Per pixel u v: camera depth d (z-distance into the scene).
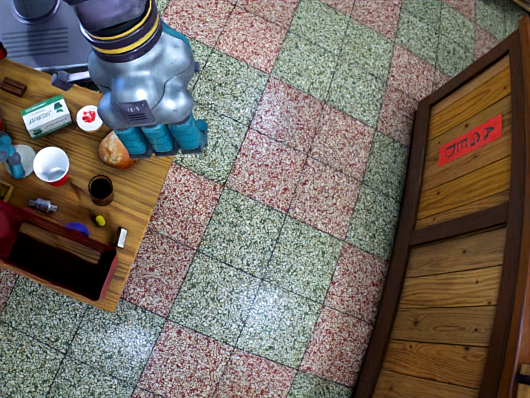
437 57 2.287
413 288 1.554
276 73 2.057
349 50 2.177
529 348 0.889
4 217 0.841
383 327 1.606
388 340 1.552
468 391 1.019
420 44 2.291
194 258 1.735
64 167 1.016
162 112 0.490
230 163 1.882
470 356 1.083
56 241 0.985
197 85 1.971
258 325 1.688
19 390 1.465
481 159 1.412
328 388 1.641
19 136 1.046
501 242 1.157
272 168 1.904
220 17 2.108
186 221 1.776
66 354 1.542
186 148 0.579
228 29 2.092
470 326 1.143
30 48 1.598
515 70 1.307
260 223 1.821
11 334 1.530
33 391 1.474
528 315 0.918
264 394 1.602
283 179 1.897
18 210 0.808
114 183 1.049
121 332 1.603
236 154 1.898
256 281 1.743
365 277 1.816
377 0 2.336
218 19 2.102
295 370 1.649
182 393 1.561
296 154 1.943
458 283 1.295
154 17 0.433
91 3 0.397
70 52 1.617
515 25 2.564
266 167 1.902
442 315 1.306
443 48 2.321
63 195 1.021
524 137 1.174
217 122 1.931
